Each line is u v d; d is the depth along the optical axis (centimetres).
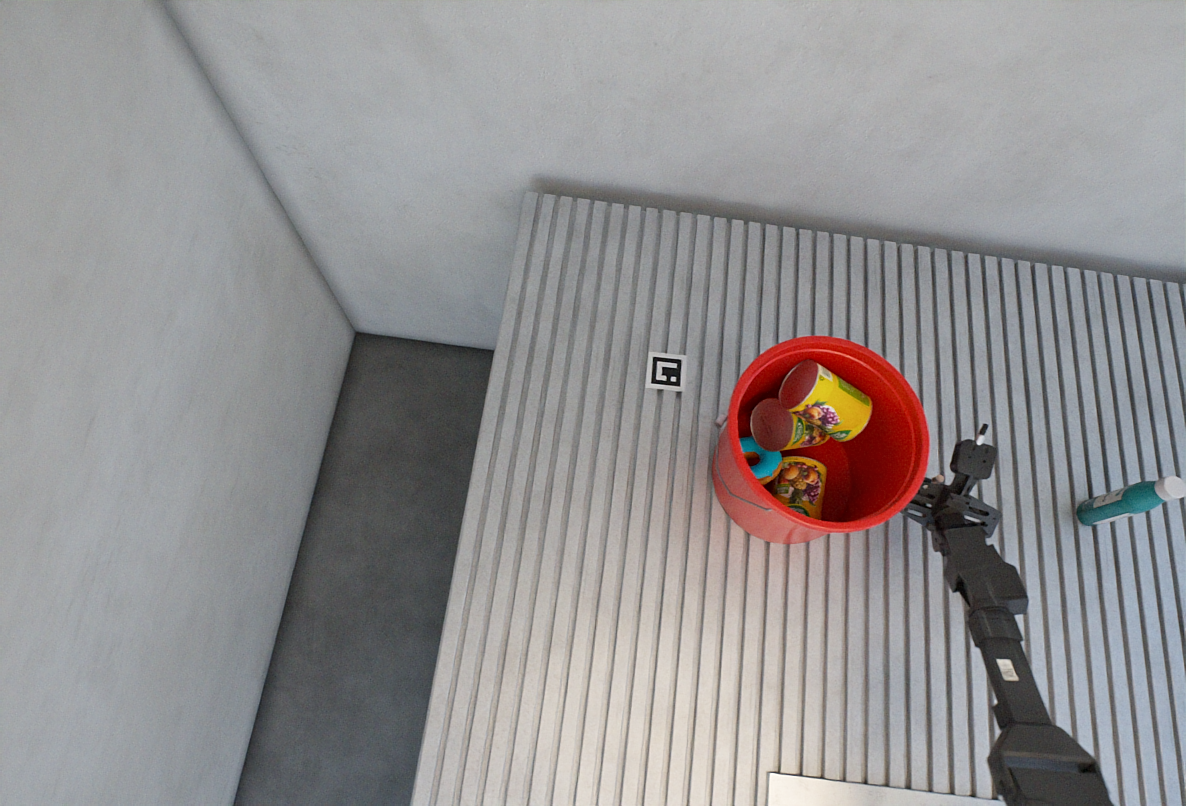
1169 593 111.5
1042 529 114.0
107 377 105.0
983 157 113.9
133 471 114.2
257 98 122.5
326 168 138.5
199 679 144.1
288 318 163.1
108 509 109.2
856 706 103.9
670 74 106.8
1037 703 77.3
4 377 86.5
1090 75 97.1
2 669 92.2
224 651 153.4
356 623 182.8
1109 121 103.9
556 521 110.8
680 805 98.6
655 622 107.7
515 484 112.4
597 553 109.5
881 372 98.6
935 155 114.9
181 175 116.0
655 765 100.1
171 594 129.9
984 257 130.6
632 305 125.0
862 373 101.1
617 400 117.9
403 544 190.0
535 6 98.6
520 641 104.7
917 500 106.2
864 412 100.0
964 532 92.8
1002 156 113.2
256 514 160.3
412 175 137.3
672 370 120.0
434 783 99.1
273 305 154.9
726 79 106.3
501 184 136.6
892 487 97.5
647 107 113.6
